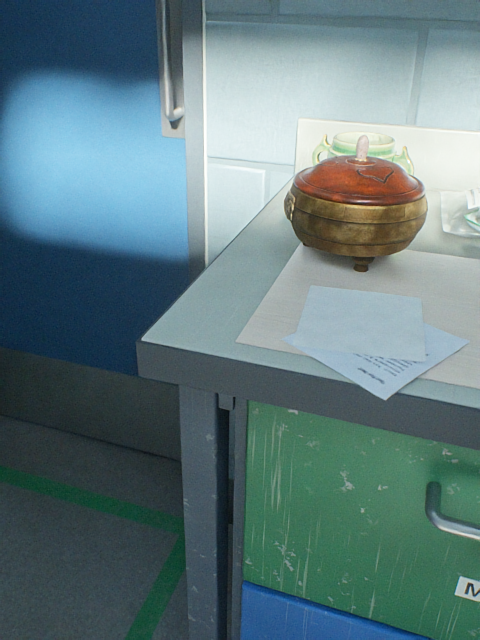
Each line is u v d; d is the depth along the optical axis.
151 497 1.530
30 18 1.174
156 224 1.300
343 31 0.864
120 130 1.223
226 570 0.712
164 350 0.496
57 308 1.516
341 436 0.505
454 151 0.861
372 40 0.858
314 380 0.459
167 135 1.192
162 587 1.299
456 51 0.829
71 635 1.200
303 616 0.636
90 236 1.375
